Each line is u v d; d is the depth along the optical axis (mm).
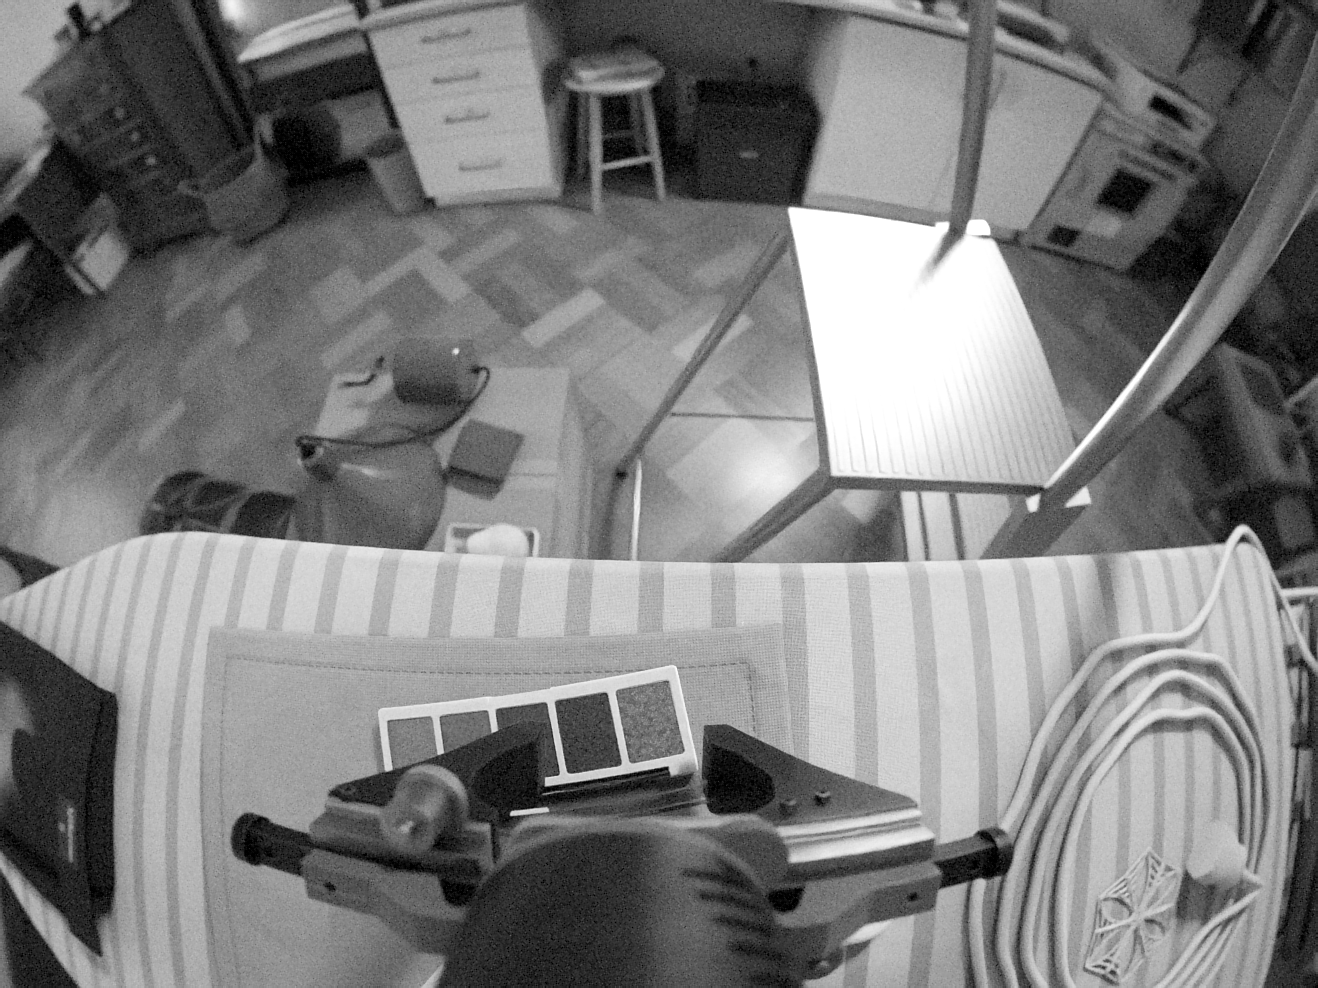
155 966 127
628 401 1311
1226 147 1171
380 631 212
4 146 1198
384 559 226
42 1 670
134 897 144
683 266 1504
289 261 1633
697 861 67
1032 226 1474
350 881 77
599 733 187
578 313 1436
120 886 145
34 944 423
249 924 148
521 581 221
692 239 1555
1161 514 1126
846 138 1316
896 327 422
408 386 773
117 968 119
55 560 1154
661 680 194
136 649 204
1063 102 1001
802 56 1444
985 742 183
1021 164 1246
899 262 456
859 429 381
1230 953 96
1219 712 168
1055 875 151
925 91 1115
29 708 162
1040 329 1407
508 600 217
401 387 774
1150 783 161
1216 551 208
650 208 1626
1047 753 177
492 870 73
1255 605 189
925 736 186
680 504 1195
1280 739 149
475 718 190
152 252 1788
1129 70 882
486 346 1400
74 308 1731
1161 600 199
